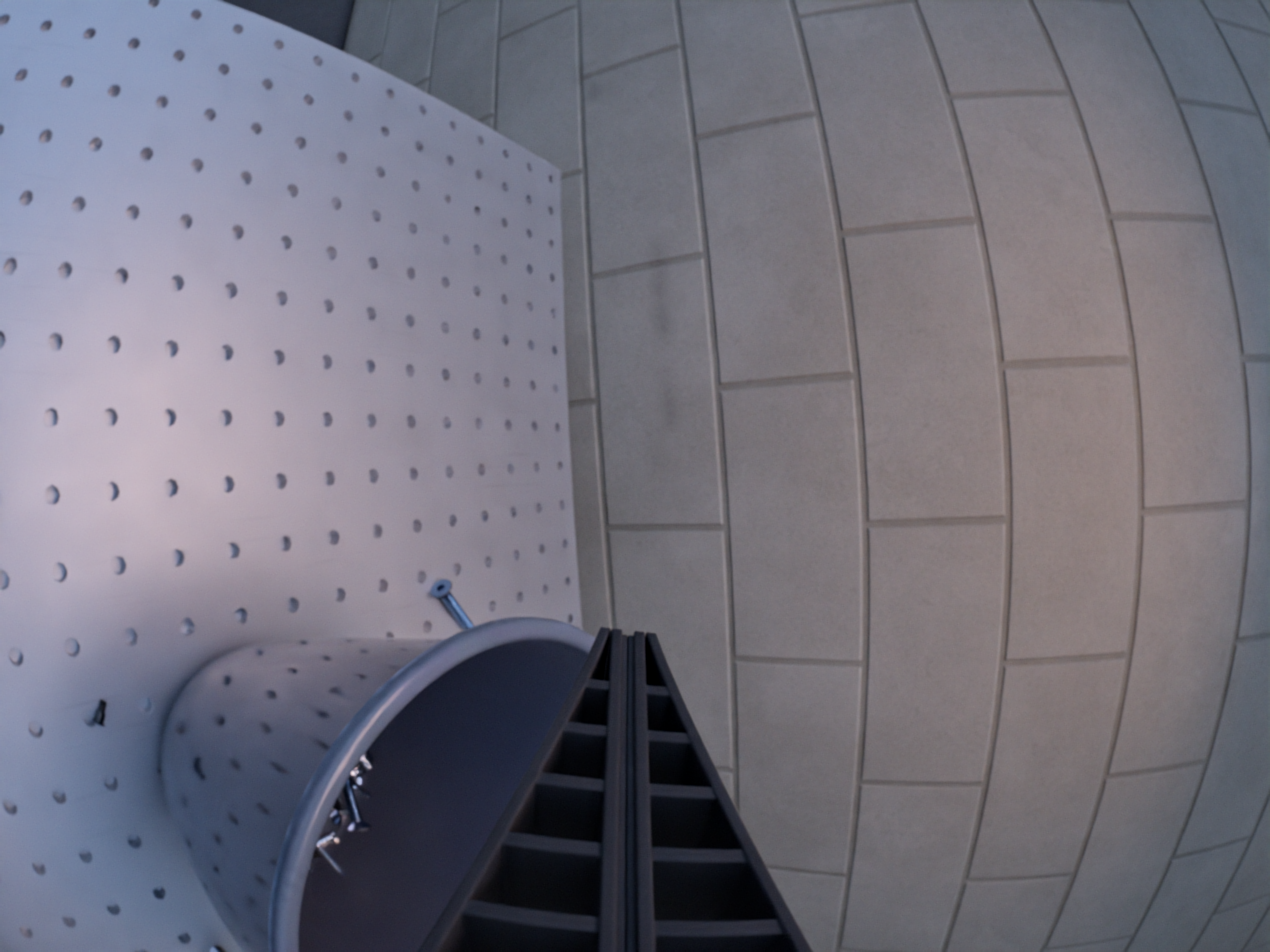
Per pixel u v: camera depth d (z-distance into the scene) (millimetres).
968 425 725
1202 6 406
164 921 241
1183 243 545
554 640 297
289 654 293
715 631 905
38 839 170
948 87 680
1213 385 546
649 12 879
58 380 249
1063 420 663
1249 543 523
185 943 248
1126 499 625
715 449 888
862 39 726
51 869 169
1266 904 379
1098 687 644
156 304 319
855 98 746
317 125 435
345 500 485
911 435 761
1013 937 675
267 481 413
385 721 194
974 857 723
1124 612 627
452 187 606
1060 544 673
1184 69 475
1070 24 563
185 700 291
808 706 845
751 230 839
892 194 742
